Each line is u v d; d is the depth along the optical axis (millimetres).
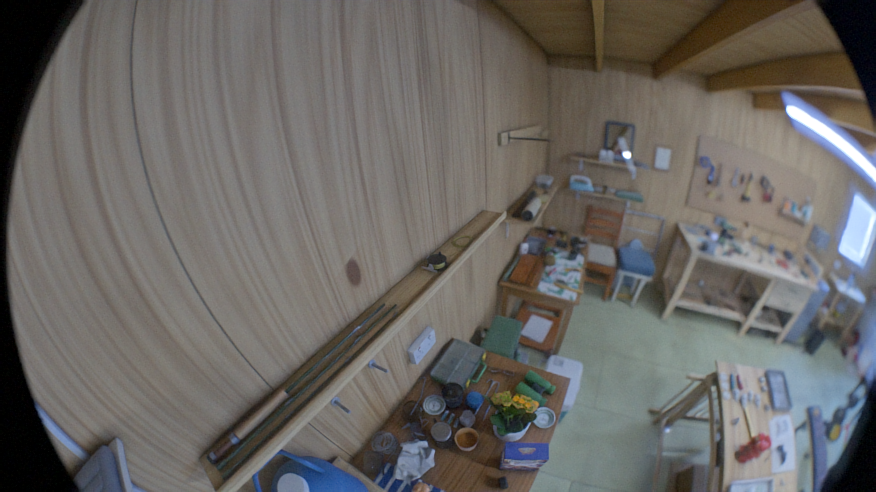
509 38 1185
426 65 691
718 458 485
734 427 529
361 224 643
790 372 851
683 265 2256
